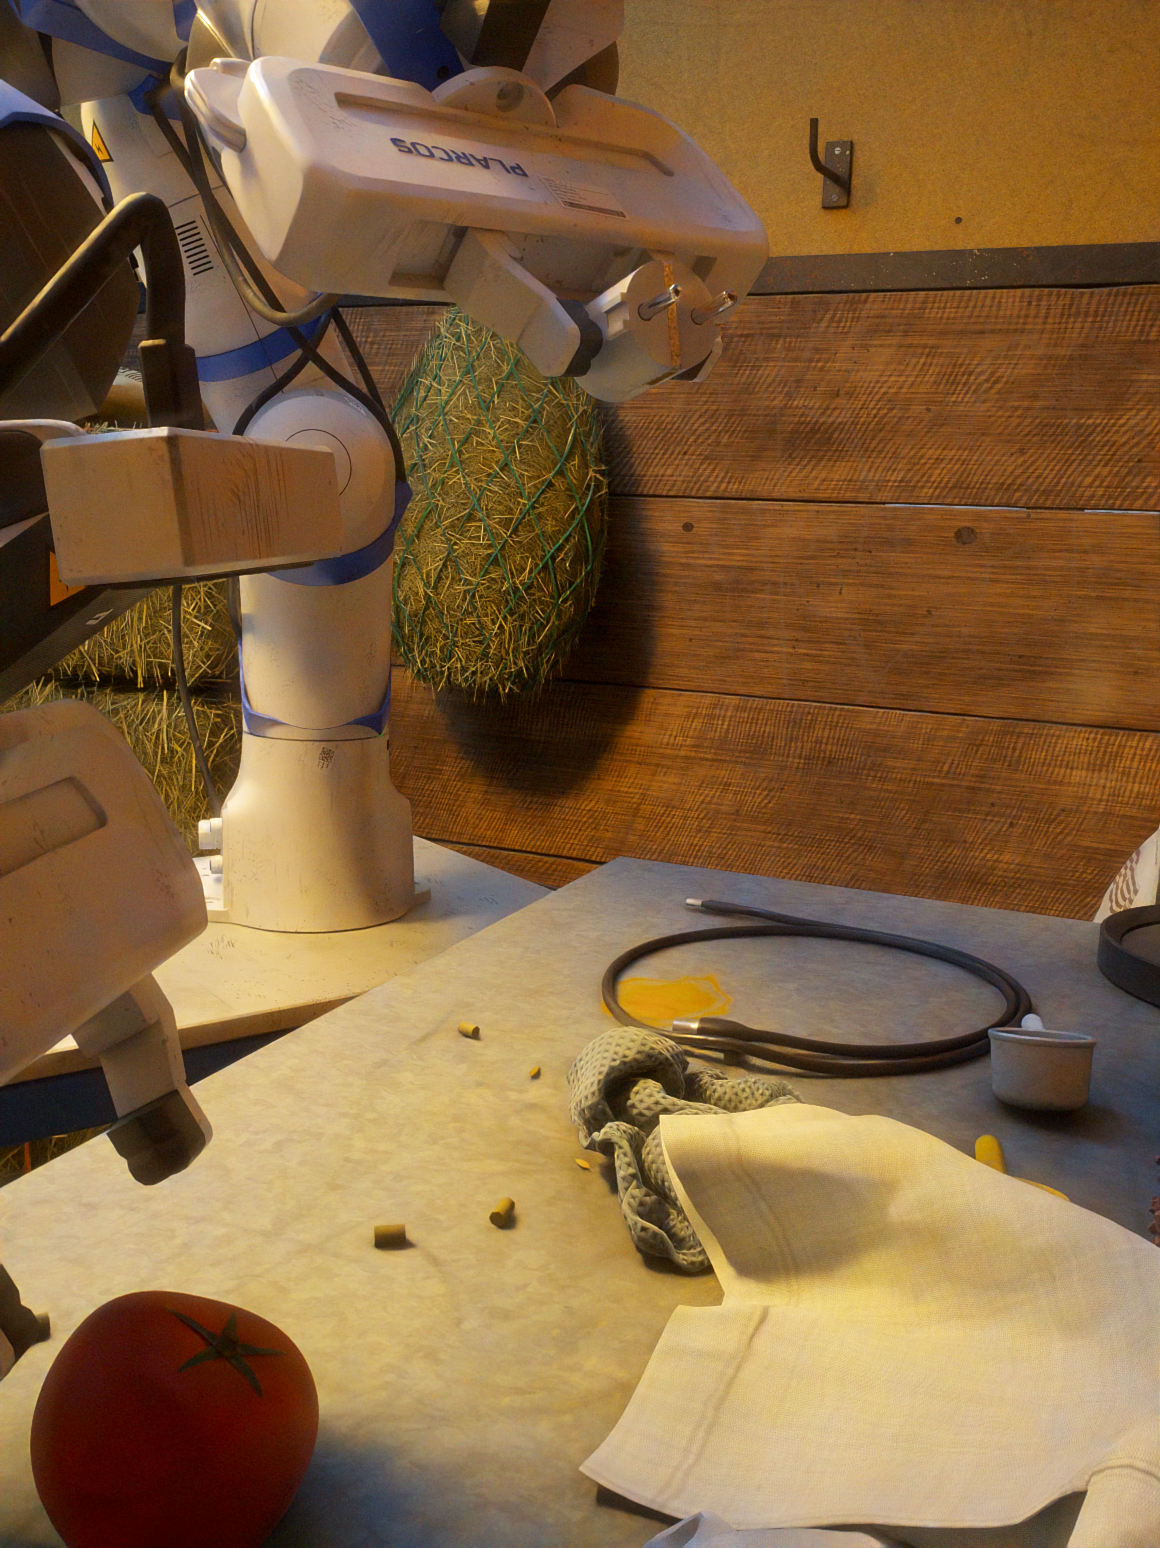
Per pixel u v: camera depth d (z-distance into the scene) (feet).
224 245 2.743
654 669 6.961
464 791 7.499
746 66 6.358
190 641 6.229
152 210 0.842
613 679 7.057
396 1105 1.897
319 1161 1.725
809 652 6.633
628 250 1.573
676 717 6.950
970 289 6.140
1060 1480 1.002
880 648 6.495
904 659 6.458
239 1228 1.558
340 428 3.021
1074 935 2.830
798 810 6.767
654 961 2.560
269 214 1.337
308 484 0.990
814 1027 2.253
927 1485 1.077
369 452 3.055
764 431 6.567
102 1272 1.459
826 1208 1.422
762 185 6.406
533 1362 1.332
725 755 6.876
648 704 7.000
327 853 3.389
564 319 1.379
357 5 1.500
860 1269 1.406
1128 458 5.955
